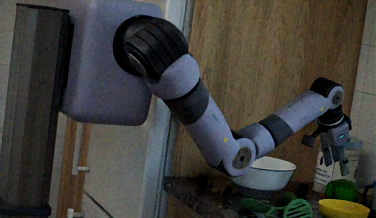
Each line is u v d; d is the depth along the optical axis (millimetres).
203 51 2289
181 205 2222
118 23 1607
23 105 1638
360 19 2475
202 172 2351
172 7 2257
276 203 2109
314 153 2490
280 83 2402
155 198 2336
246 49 2340
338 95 1878
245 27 2327
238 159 1725
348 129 1937
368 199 2215
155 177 2323
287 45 2390
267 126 1790
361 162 2447
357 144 2298
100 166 2703
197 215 2119
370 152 2408
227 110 2349
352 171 2308
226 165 1714
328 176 2306
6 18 3392
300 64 2418
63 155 3472
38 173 1670
